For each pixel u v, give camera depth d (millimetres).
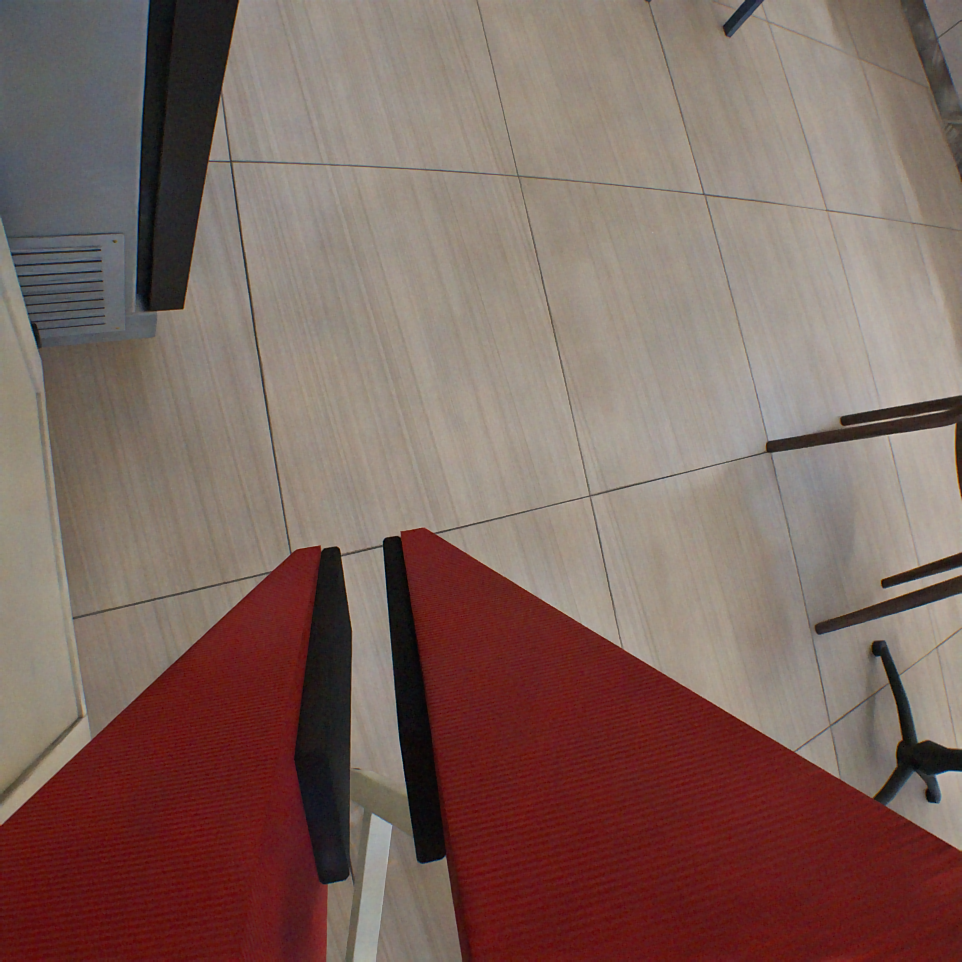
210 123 580
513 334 1310
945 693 1854
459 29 1398
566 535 1283
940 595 1340
